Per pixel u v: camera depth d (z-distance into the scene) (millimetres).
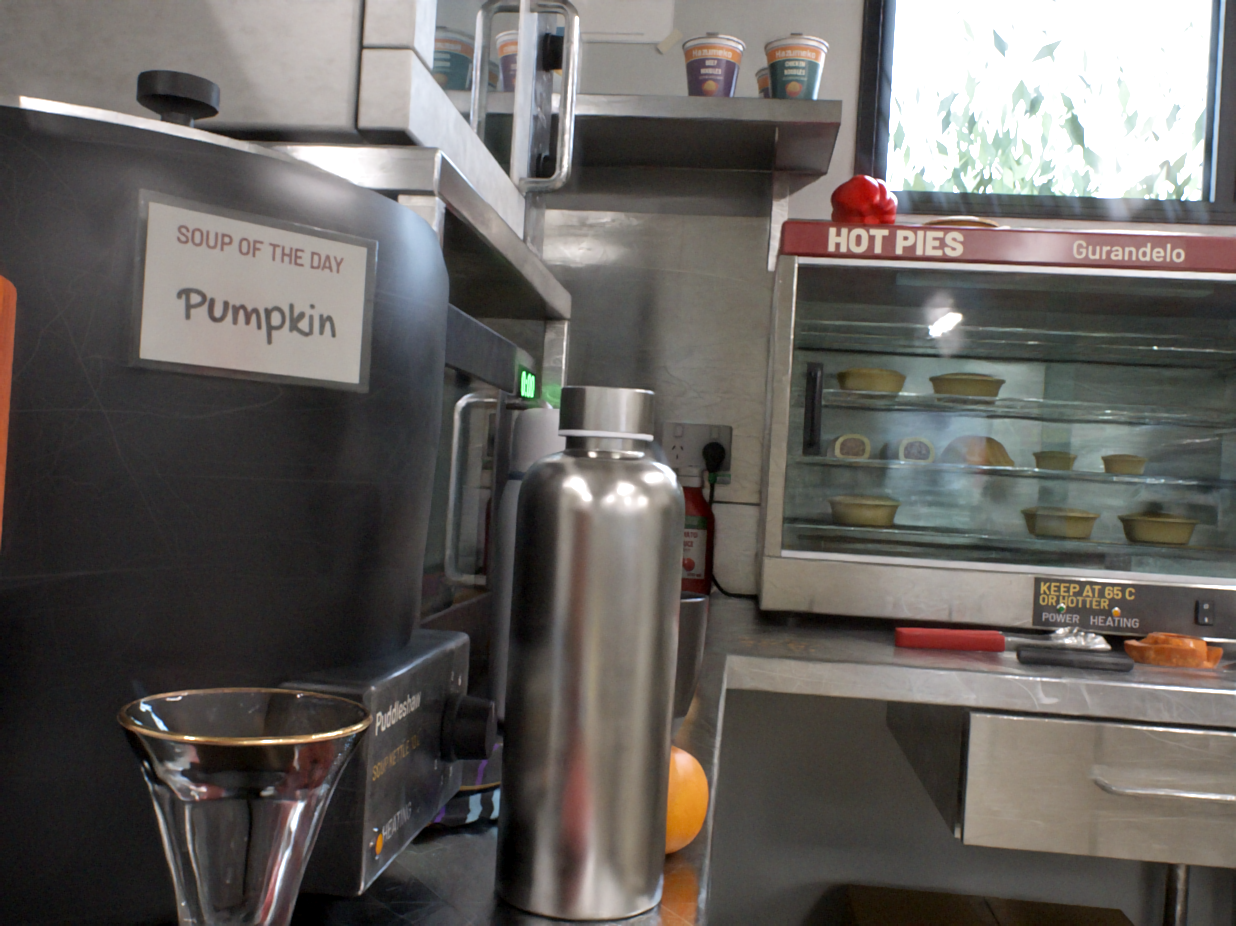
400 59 752
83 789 390
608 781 479
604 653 479
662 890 507
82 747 388
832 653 1315
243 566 413
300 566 431
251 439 410
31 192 370
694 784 560
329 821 428
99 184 378
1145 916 1902
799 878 1959
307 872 428
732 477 1978
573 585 480
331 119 756
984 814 1242
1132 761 1228
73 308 375
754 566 1948
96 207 378
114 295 380
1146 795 1191
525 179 1108
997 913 1784
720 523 1955
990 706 1248
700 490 1896
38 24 778
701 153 1898
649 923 481
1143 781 1226
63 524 378
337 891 428
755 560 1948
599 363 2004
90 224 377
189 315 389
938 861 1936
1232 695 1223
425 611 909
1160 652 1365
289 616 430
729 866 1971
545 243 2017
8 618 373
